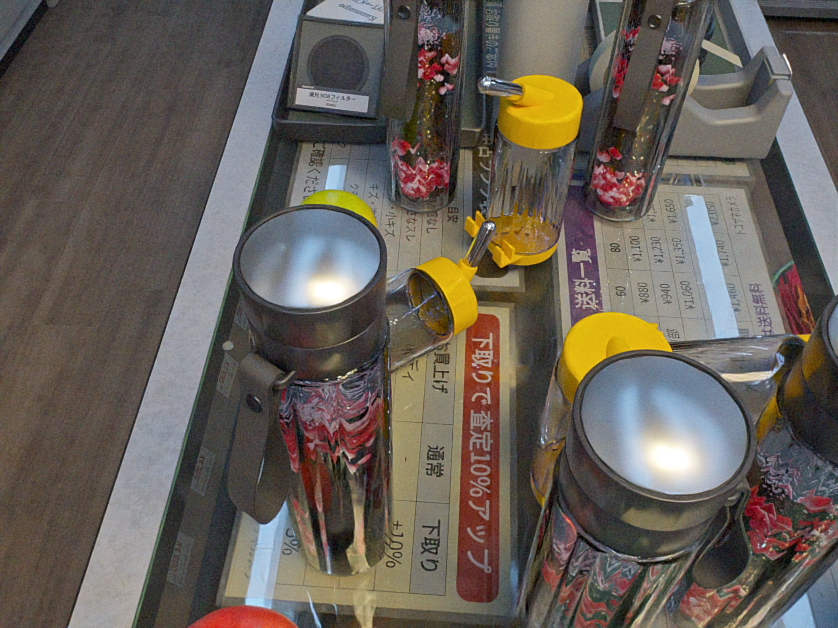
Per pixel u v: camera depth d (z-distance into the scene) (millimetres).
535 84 607
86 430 1667
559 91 601
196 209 2100
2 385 1737
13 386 1736
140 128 2316
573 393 444
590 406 296
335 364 353
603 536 307
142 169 2200
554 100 594
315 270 338
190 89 2441
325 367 353
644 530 291
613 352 434
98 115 2353
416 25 589
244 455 381
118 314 1869
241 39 2622
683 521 285
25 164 2207
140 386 1740
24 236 2029
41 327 1841
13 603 1436
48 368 1767
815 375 325
